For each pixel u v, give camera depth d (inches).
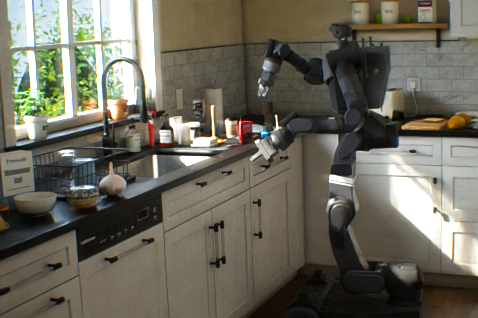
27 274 99.05
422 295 158.49
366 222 186.81
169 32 179.50
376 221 185.81
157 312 129.68
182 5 184.58
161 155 164.67
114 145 153.93
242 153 155.70
